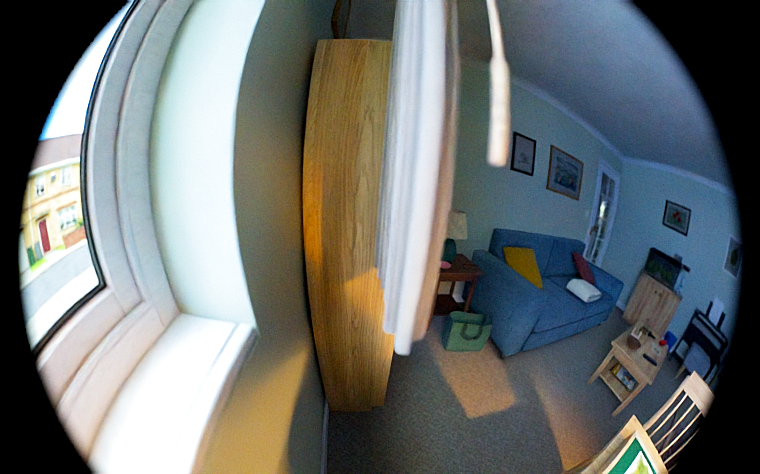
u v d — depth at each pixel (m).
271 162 0.318
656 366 0.378
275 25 0.157
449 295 1.875
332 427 0.823
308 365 0.635
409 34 0.157
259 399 0.254
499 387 1.065
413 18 0.142
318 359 0.733
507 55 0.911
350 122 0.443
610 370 0.789
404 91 0.195
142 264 0.178
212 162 0.191
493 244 1.710
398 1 0.224
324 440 0.682
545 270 1.812
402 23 0.226
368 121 0.446
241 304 0.272
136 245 0.164
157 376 0.137
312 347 0.724
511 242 1.607
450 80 0.171
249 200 0.260
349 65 0.376
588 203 1.788
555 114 1.347
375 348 0.732
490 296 1.470
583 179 1.656
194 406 0.131
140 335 0.156
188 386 0.151
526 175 1.608
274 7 0.123
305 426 0.484
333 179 0.496
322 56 0.355
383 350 0.740
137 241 0.165
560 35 0.406
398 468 0.629
